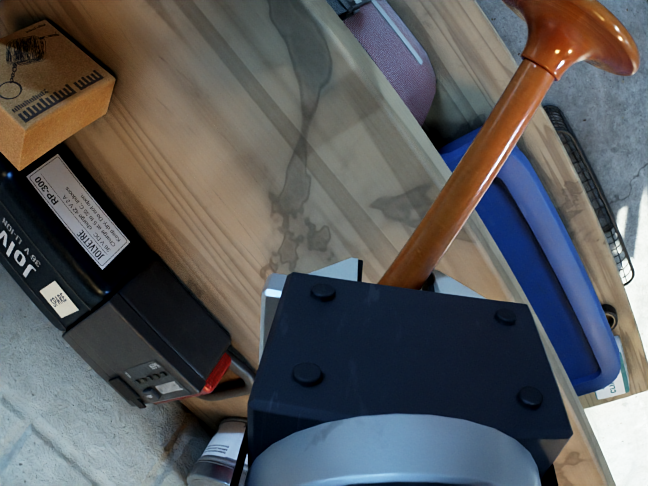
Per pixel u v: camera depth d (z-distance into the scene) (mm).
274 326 112
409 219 231
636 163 947
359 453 78
